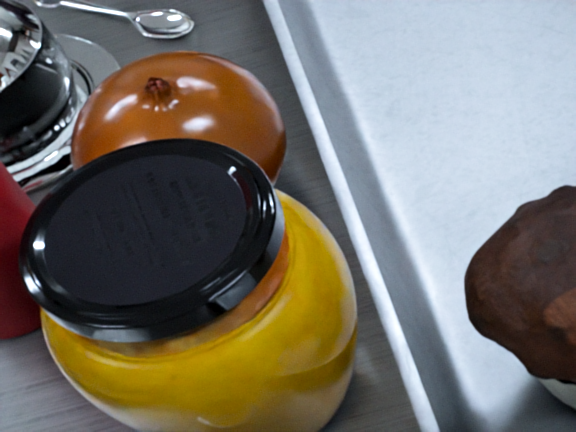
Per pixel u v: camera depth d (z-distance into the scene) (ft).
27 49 1.748
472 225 1.569
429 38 1.791
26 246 1.250
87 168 1.293
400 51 1.788
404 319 1.434
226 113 1.515
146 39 1.943
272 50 1.859
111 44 1.956
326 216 1.640
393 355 1.485
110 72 1.902
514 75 1.708
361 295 1.549
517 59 1.725
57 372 1.587
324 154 1.597
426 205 1.606
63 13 2.035
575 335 1.189
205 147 1.271
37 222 1.263
